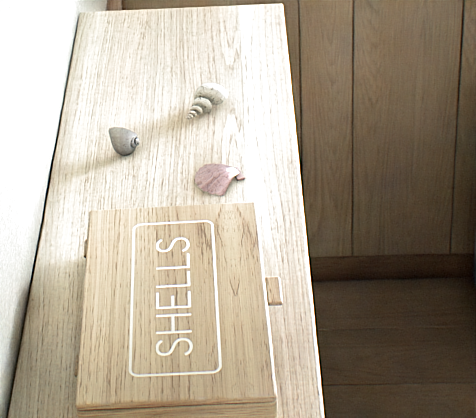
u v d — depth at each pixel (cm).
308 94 255.1
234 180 146.3
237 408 111.2
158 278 124.5
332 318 268.8
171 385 112.3
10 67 128.5
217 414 111.6
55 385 121.0
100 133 156.6
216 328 118.0
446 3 243.3
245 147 151.7
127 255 127.9
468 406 245.3
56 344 125.7
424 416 244.0
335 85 253.8
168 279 124.3
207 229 130.4
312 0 244.4
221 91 158.0
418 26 246.1
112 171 149.6
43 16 151.2
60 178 149.3
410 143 259.8
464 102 254.3
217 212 132.6
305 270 132.2
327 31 247.7
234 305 120.4
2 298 119.2
